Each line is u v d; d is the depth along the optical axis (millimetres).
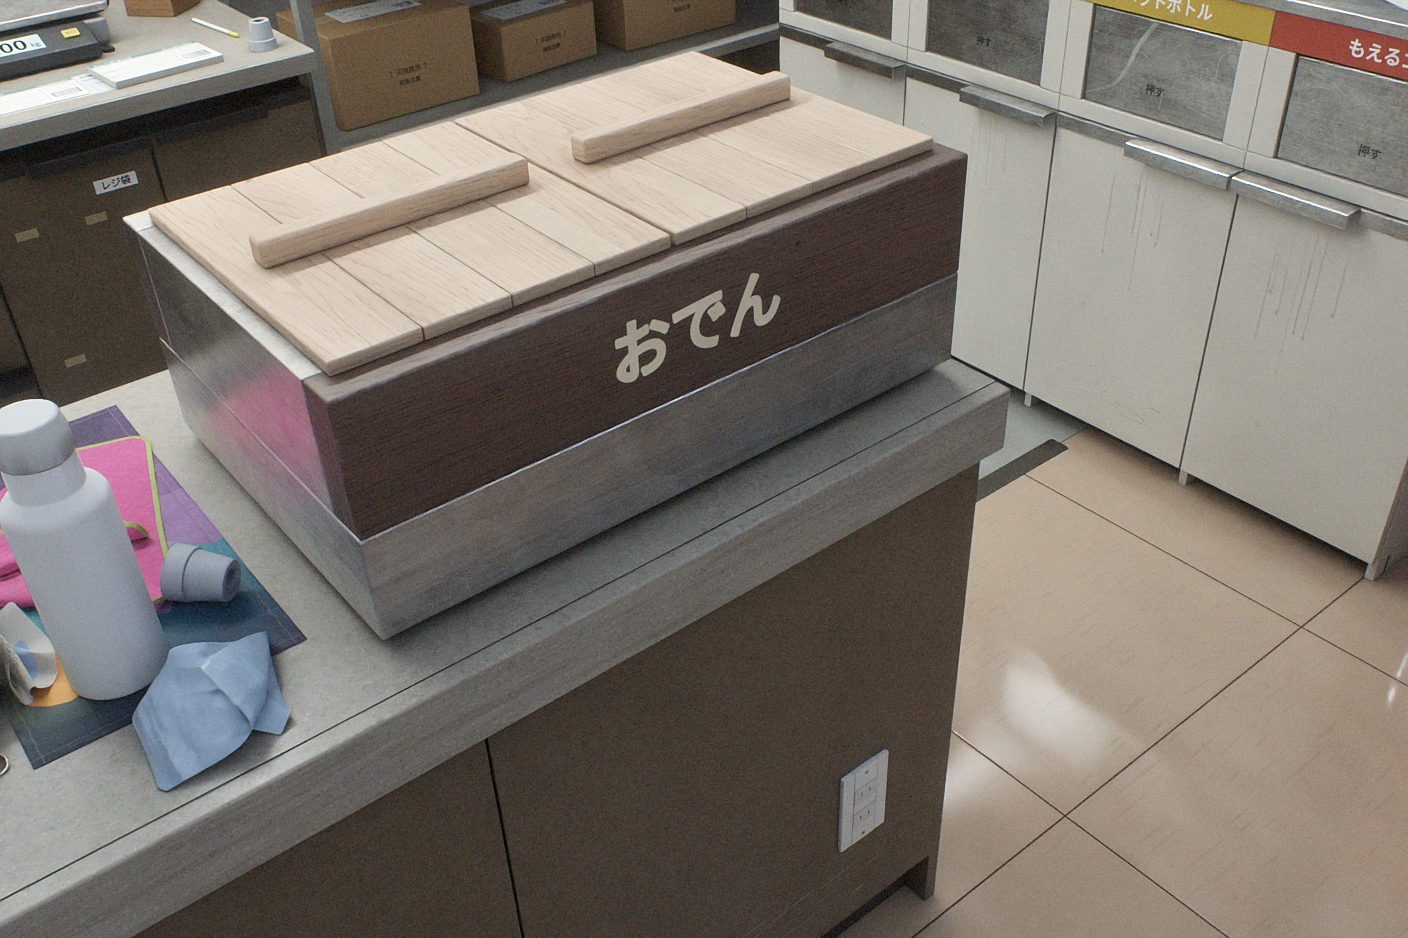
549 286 972
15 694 971
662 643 1145
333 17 2692
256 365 962
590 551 1086
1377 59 1866
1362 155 1944
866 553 1286
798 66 2829
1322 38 1917
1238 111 2066
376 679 972
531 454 995
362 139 2649
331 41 2583
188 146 2258
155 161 2235
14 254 2156
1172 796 1868
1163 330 2344
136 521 1139
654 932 1346
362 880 1036
